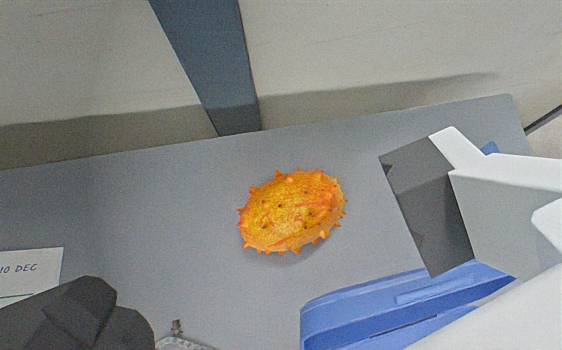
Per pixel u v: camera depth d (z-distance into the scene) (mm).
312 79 523
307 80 522
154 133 528
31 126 423
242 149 446
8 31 296
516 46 638
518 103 1002
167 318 377
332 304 289
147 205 394
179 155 418
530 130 1371
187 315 384
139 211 390
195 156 424
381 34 470
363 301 298
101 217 376
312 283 439
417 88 677
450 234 60
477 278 340
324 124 495
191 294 390
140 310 370
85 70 365
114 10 309
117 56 360
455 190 56
